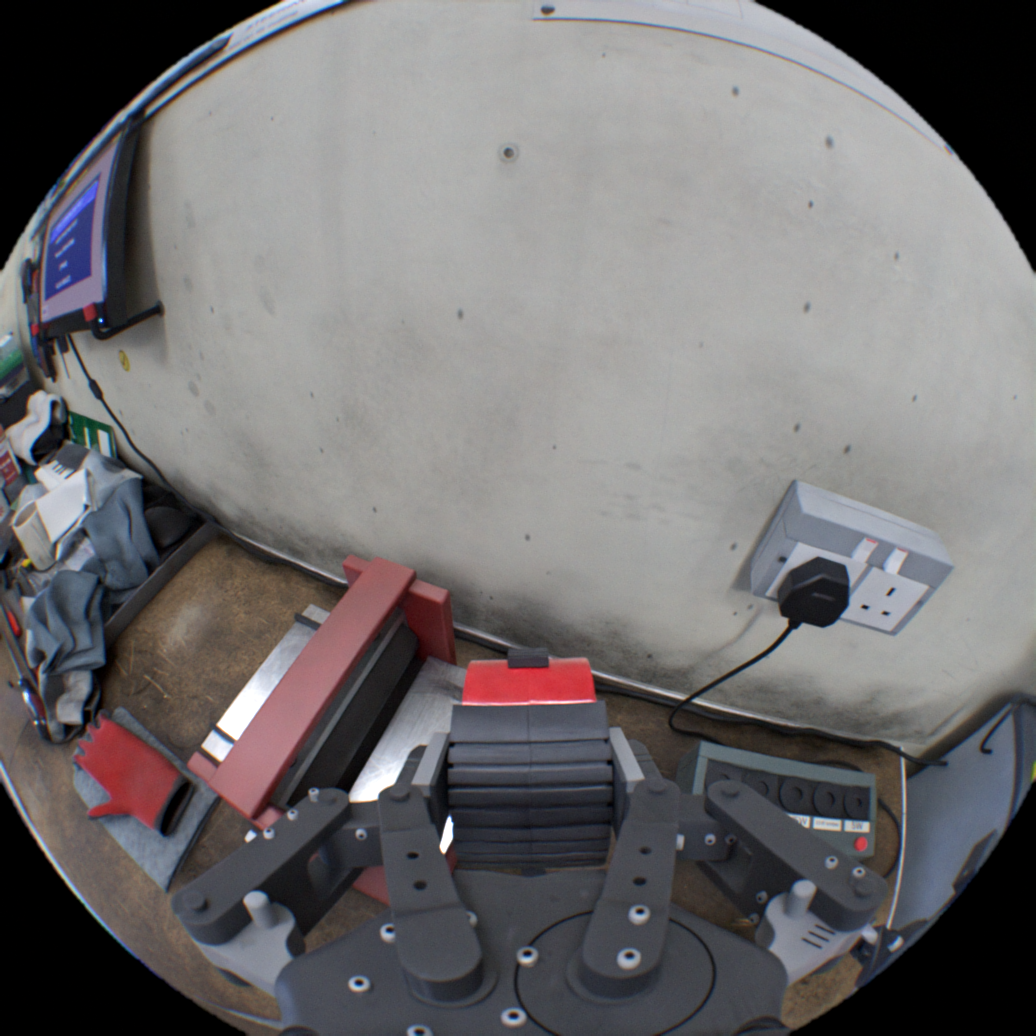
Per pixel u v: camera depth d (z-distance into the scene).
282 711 0.244
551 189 0.214
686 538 0.343
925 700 0.346
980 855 0.091
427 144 0.212
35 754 0.277
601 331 0.264
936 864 0.238
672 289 0.231
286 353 0.364
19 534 0.443
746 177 0.171
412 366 0.331
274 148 0.230
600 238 0.226
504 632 0.522
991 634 0.261
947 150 0.071
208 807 0.323
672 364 0.261
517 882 0.069
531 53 0.155
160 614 0.500
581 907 0.060
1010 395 0.156
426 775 0.109
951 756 0.333
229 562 0.587
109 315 0.298
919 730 0.379
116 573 0.465
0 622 0.399
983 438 0.186
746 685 0.433
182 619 0.500
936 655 0.307
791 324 0.214
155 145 0.228
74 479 0.519
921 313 0.169
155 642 0.466
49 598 0.364
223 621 0.509
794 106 0.128
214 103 0.197
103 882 0.201
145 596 0.503
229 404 0.442
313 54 0.166
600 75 0.156
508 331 0.286
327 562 0.575
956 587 0.259
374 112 0.201
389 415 0.371
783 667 0.395
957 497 0.220
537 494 0.370
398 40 0.158
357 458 0.420
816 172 0.151
